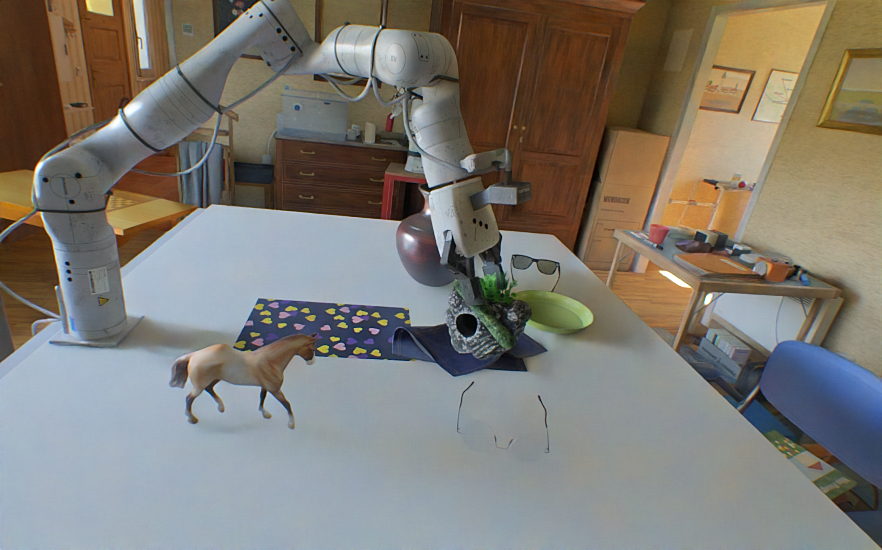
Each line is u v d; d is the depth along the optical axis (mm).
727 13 3407
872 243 2393
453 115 640
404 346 983
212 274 1194
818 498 732
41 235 3499
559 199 3978
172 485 614
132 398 752
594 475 719
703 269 2305
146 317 974
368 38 661
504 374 940
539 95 3614
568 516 644
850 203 2508
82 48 4590
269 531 571
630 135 3795
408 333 1021
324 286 1208
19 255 3159
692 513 675
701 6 3666
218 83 785
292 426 727
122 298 896
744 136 4597
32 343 855
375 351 957
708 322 3423
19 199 2402
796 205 2806
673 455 782
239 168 3771
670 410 896
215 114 3877
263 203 4218
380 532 588
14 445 642
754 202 3083
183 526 564
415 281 1305
